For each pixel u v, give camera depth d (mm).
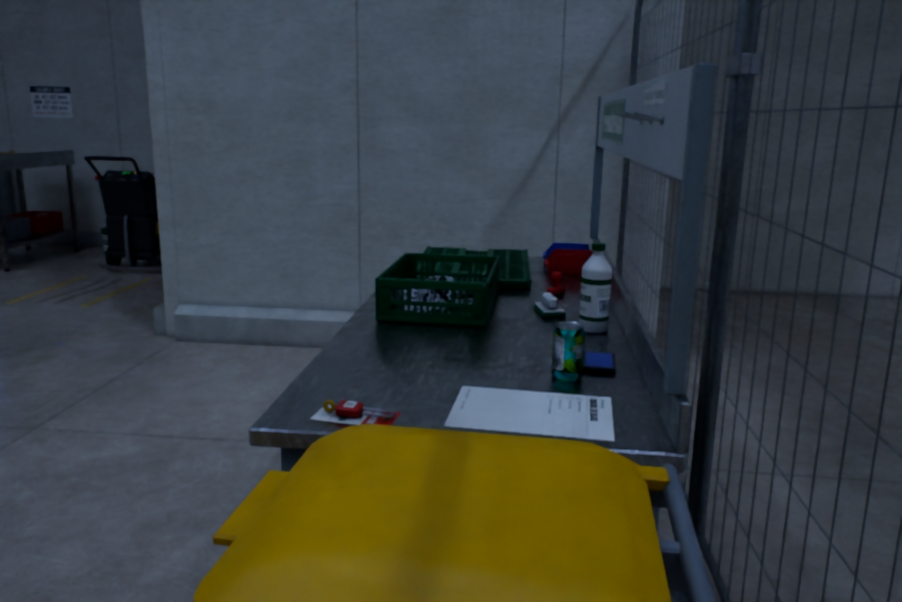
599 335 1923
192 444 3238
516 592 757
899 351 4750
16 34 7479
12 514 2664
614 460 1055
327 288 4601
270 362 4320
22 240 6884
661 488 1069
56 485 2871
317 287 4606
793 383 4130
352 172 4420
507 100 4233
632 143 1848
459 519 881
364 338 1861
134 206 6526
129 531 2564
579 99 4191
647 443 1285
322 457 1046
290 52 4298
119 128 7589
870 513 2773
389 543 830
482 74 4215
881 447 3338
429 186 4391
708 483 2156
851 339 4993
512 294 2355
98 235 7871
